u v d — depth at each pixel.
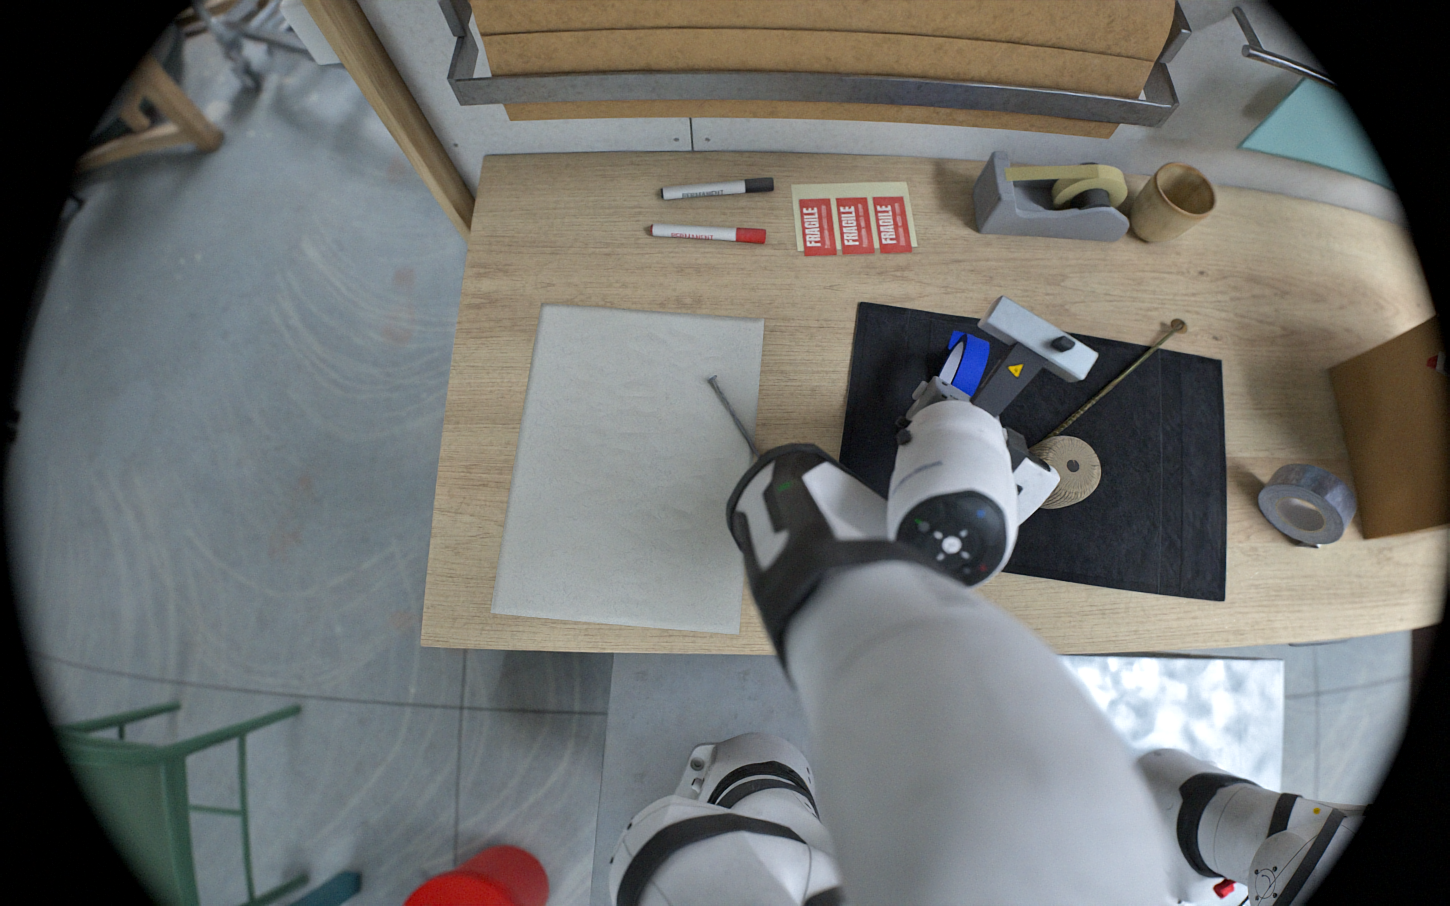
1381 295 0.764
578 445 0.712
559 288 0.756
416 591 1.539
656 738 0.774
